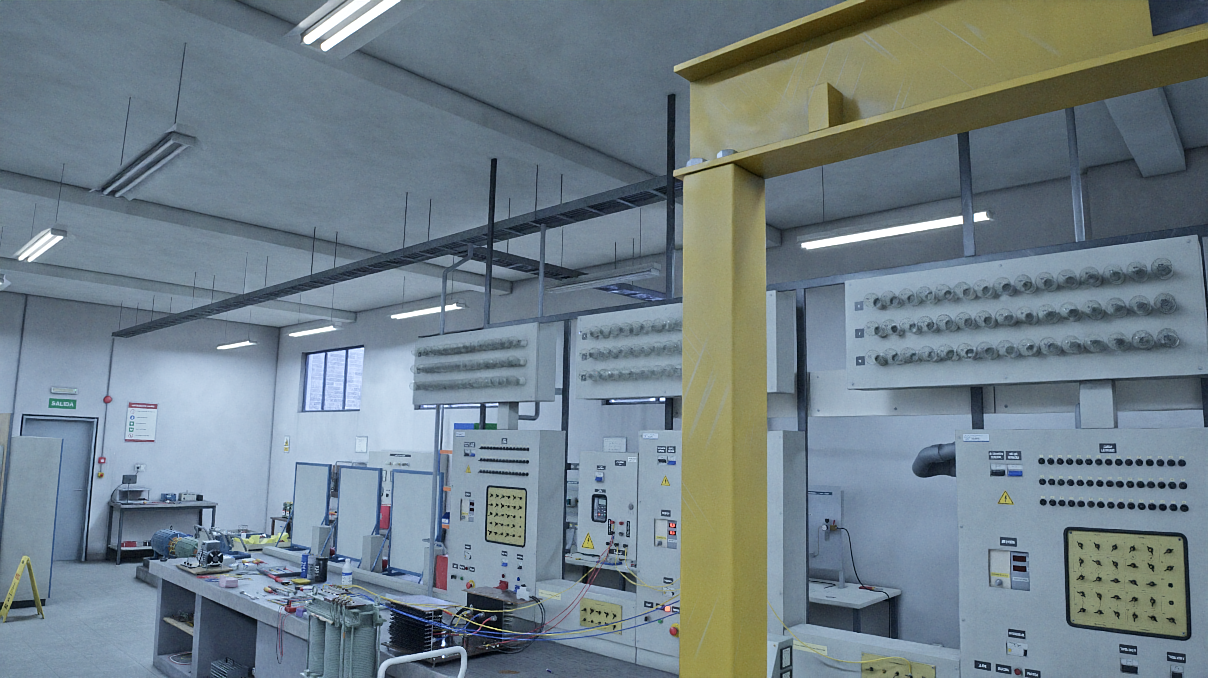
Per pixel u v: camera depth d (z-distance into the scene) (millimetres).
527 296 8965
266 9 3394
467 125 4324
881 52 665
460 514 4807
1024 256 2884
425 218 6642
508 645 3942
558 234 7077
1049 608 2510
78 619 7407
